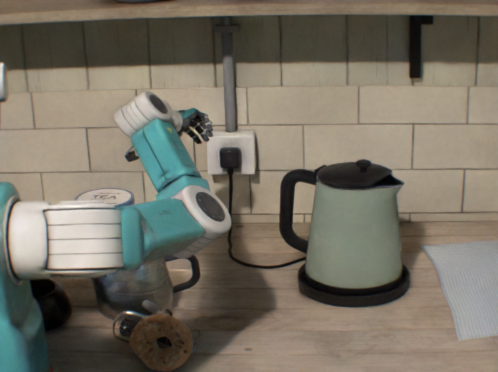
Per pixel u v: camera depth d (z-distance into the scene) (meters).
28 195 1.757
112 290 1.350
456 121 1.651
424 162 1.687
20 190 1.753
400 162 1.690
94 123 1.688
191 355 1.274
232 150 1.624
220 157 1.630
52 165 1.728
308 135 1.677
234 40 1.621
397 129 1.663
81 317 1.391
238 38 1.620
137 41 1.631
